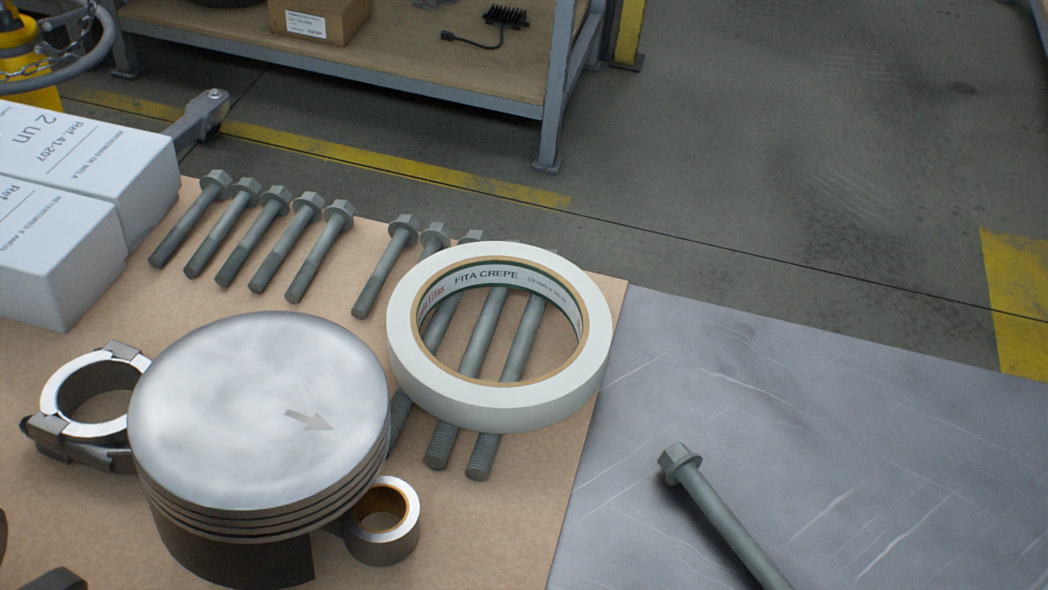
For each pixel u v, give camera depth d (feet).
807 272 6.711
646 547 1.238
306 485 1.014
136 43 8.277
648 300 1.584
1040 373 6.151
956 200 7.497
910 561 1.254
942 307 6.550
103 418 1.316
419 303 1.394
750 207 7.219
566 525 1.253
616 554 1.227
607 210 7.054
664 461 1.295
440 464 1.284
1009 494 1.347
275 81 8.000
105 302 1.479
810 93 8.539
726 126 8.027
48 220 1.412
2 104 1.620
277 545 1.044
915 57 9.198
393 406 1.333
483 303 1.542
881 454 1.382
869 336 6.281
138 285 1.511
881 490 1.335
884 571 1.239
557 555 1.219
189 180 1.717
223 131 7.412
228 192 1.660
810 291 6.565
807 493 1.321
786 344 1.533
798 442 1.386
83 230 1.401
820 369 1.498
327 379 1.129
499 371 1.436
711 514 1.242
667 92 8.359
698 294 6.453
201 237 1.606
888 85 8.755
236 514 0.991
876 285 6.666
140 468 1.017
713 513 1.240
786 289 6.561
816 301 6.494
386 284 1.557
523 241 6.718
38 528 1.186
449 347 1.465
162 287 1.512
